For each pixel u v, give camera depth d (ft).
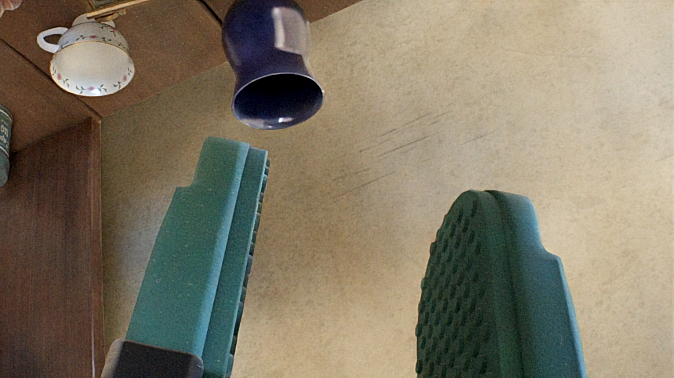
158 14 2.436
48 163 2.798
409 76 3.302
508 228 0.358
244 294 0.318
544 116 2.883
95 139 2.780
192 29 2.522
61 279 2.452
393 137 3.177
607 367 2.277
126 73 2.403
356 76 3.445
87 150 2.726
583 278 2.479
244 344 2.988
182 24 2.494
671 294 2.293
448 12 3.382
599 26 2.962
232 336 0.287
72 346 2.278
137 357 0.263
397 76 3.334
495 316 0.315
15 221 2.720
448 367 0.360
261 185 0.359
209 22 2.507
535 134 2.862
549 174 2.748
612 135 2.698
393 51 3.418
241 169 0.361
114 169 3.888
